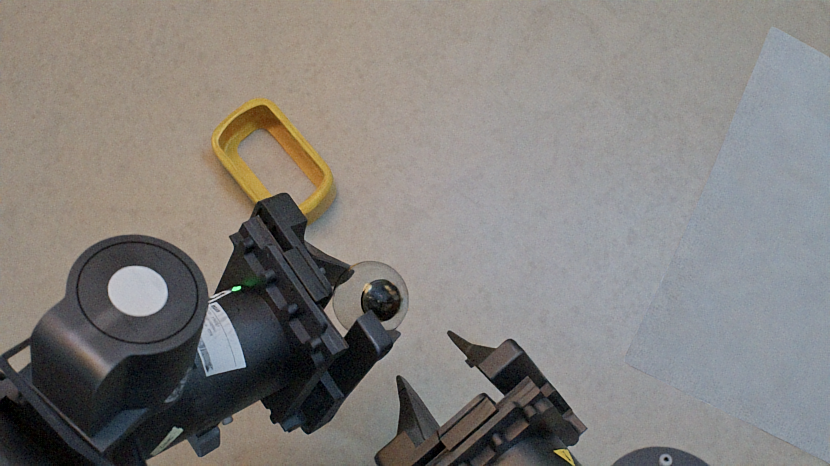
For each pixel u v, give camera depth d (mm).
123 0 765
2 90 750
